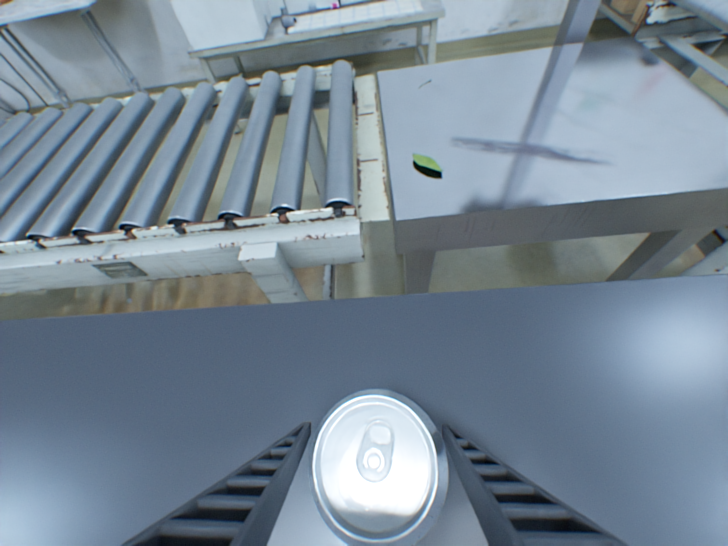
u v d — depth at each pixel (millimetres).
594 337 262
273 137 1940
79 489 248
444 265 1245
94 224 528
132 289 1391
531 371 253
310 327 302
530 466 218
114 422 275
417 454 131
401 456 131
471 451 121
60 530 233
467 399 248
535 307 283
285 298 587
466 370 260
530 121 601
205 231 513
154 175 573
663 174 483
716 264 686
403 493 124
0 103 2440
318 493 126
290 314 313
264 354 292
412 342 280
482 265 1222
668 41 788
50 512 241
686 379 235
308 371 278
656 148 517
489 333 275
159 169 584
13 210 570
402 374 266
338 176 499
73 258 530
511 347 266
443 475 133
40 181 617
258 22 1495
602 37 2114
